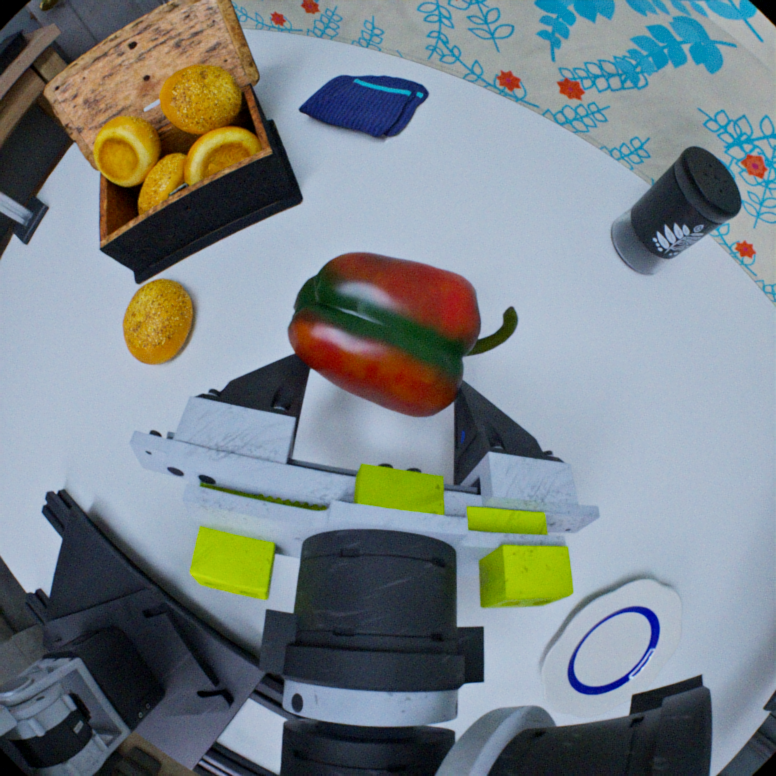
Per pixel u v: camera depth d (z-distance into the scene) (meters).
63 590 0.261
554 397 0.303
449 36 0.284
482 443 0.167
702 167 0.182
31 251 0.338
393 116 0.316
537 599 0.122
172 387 0.313
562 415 0.302
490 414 0.191
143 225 0.262
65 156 0.354
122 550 0.300
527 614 0.286
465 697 0.279
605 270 0.312
